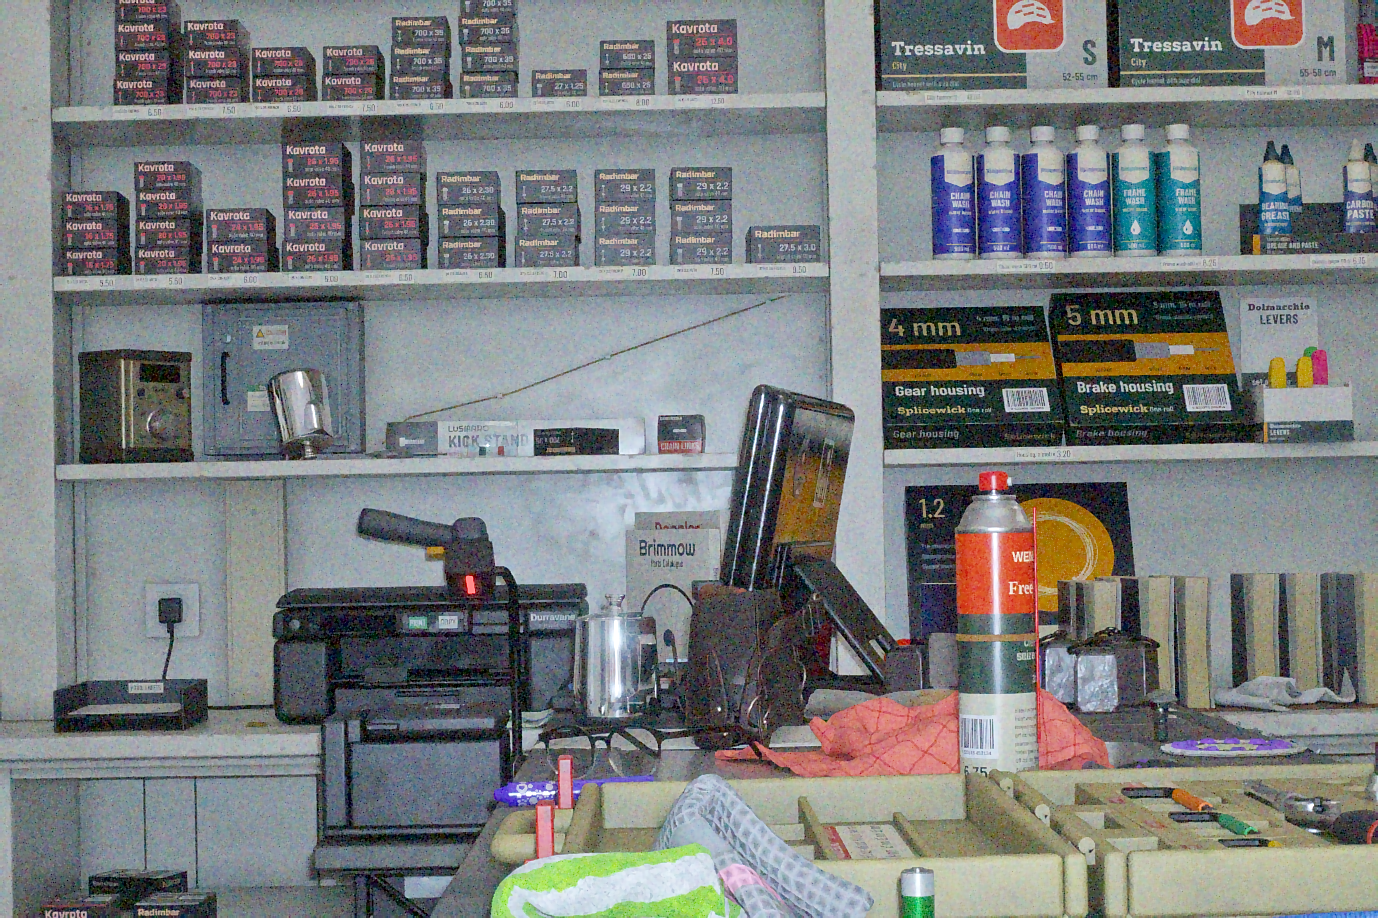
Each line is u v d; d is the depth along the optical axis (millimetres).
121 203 3910
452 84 4133
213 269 3868
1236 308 4130
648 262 3873
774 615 2501
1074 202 3888
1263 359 4061
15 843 3694
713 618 2376
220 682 4108
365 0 4135
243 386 4037
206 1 4134
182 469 3847
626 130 4063
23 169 3853
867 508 3847
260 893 4021
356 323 4046
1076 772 1737
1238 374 4128
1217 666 4116
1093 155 3878
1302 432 3838
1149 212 3878
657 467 3851
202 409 4118
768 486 2920
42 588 3838
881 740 2116
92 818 4102
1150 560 4120
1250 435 3958
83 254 3871
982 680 1861
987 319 4068
